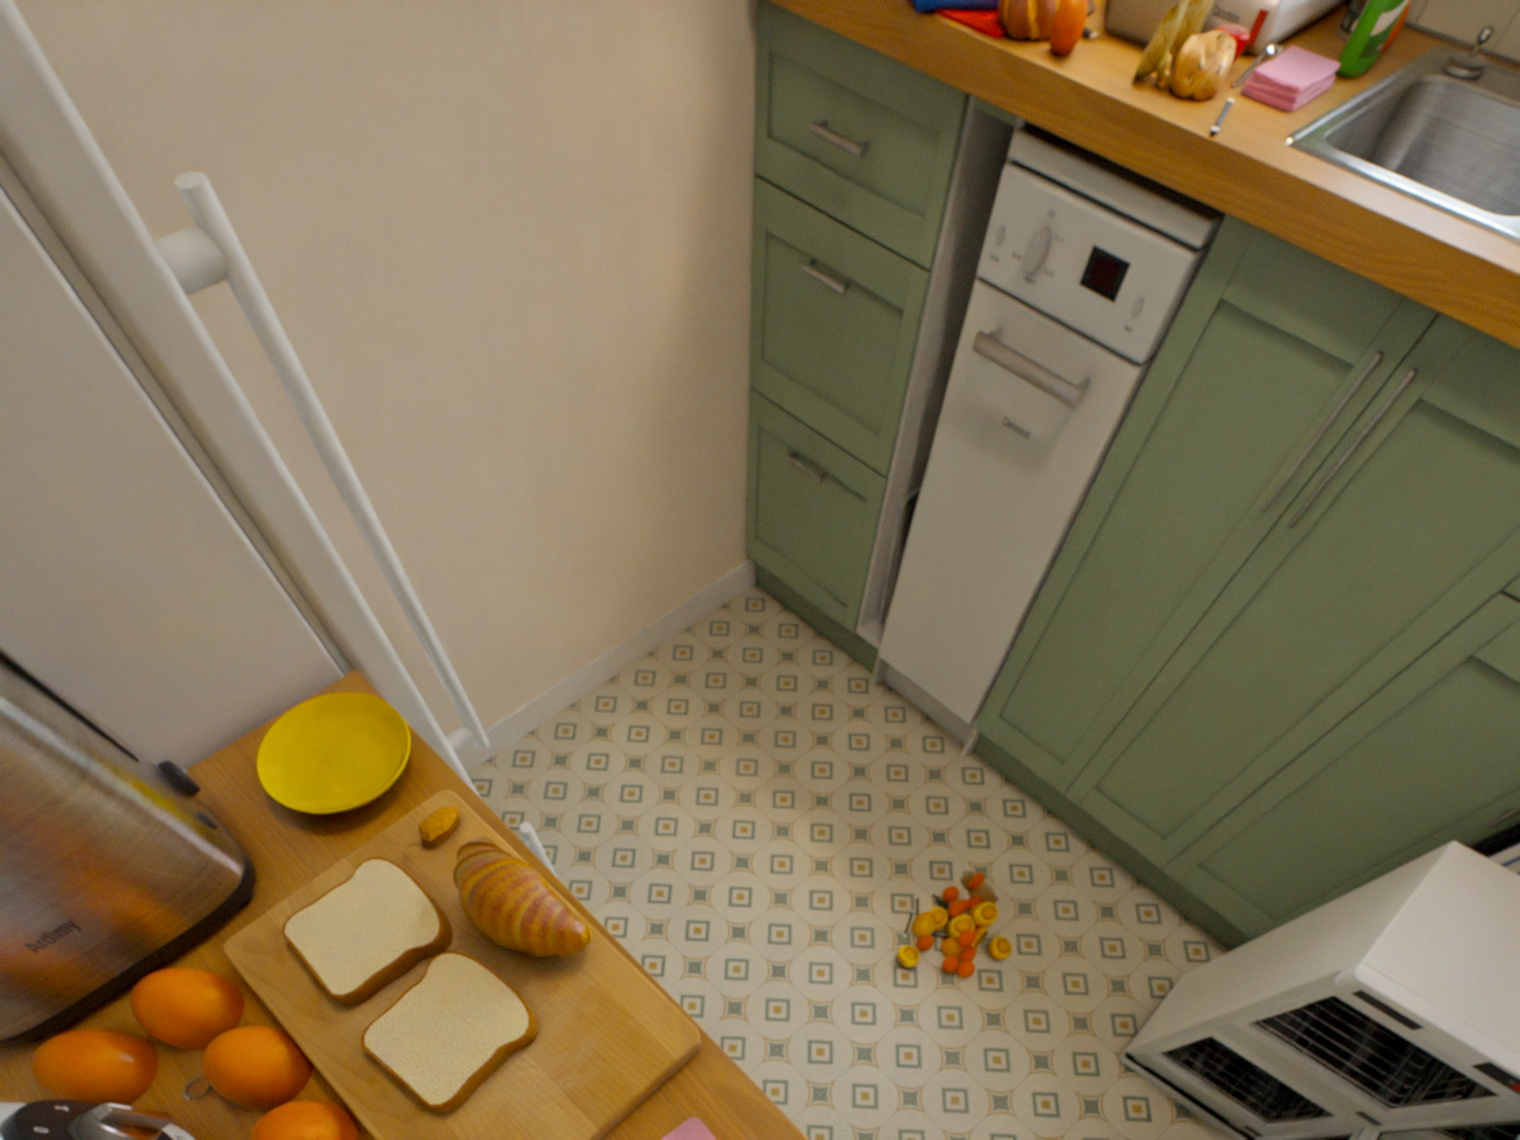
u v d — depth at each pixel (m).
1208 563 0.938
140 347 0.290
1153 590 1.013
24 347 0.268
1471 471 0.709
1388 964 0.779
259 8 0.651
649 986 0.350
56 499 0.304
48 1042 0.328
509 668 1.417
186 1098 0.347
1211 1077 1.210
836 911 1.423
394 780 0.400
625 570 1.435
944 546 1.208
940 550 1.220
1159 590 1.007
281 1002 0.348
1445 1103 0.876
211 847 0.356
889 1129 1.270
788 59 0.915
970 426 1.039
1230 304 0.759
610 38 0.830
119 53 0.620
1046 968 1.378
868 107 0.884
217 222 0.291
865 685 1.625
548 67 0.812
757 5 0.902
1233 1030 1.032
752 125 0.998
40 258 0.255
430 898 0.353
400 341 0.906
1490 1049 0.750
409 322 0.898
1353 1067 0.961
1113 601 1.067
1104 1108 1.282
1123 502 0.966
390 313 0.878
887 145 0.896
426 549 1.126
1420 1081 0.943
